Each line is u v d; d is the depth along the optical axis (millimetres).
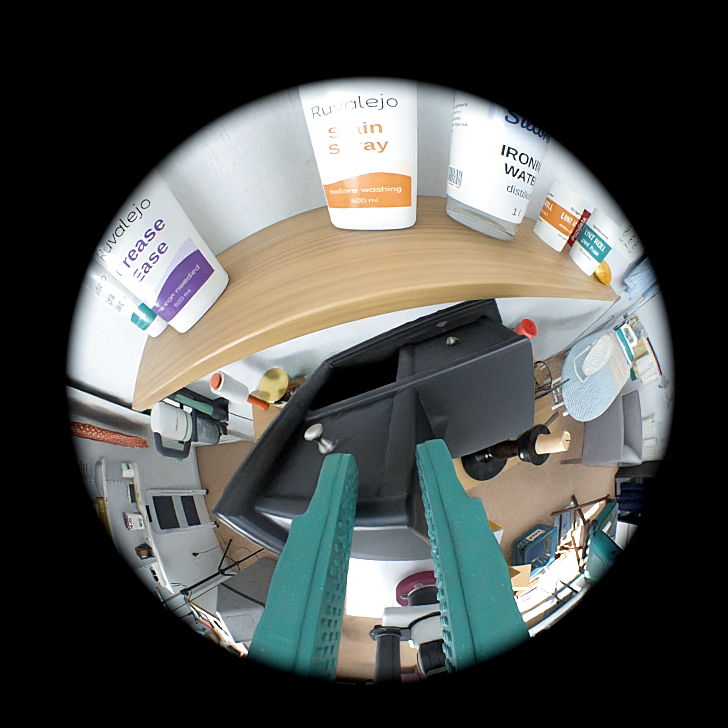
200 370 108
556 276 103
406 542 65
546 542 662
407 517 56
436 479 54
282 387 429
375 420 126
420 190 153
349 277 105
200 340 105
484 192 75
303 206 153
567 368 431
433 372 135
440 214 134
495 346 121
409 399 126
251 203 119
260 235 151
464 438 152
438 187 146
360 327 440
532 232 134
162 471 772
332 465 70
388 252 111
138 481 401
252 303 108
